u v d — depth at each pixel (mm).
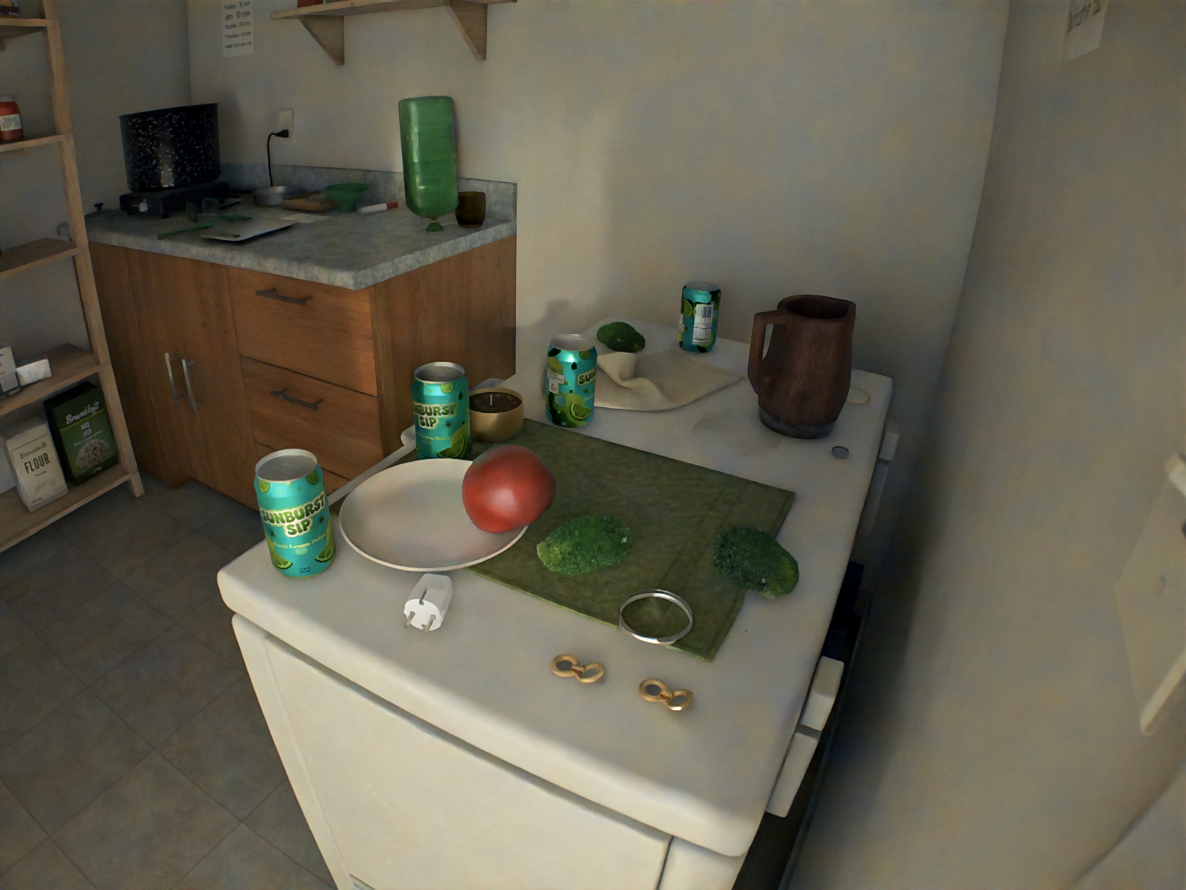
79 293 2093
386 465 861
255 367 1732
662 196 1669
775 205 1554
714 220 1635
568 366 921
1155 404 221
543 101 1700
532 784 547
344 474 1728
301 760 772
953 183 1352
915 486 1449
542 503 701
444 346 1735
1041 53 659
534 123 1737
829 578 705
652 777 492
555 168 1764
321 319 1542
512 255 1905
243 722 1448
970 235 1378
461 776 592
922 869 337
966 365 994
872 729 841
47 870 1037
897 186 1411
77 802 1175
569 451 905
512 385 1082
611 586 679
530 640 615
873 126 1382
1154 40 272
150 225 1850
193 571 1889
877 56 1314
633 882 547
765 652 611
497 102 1757
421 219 1856
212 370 1837
